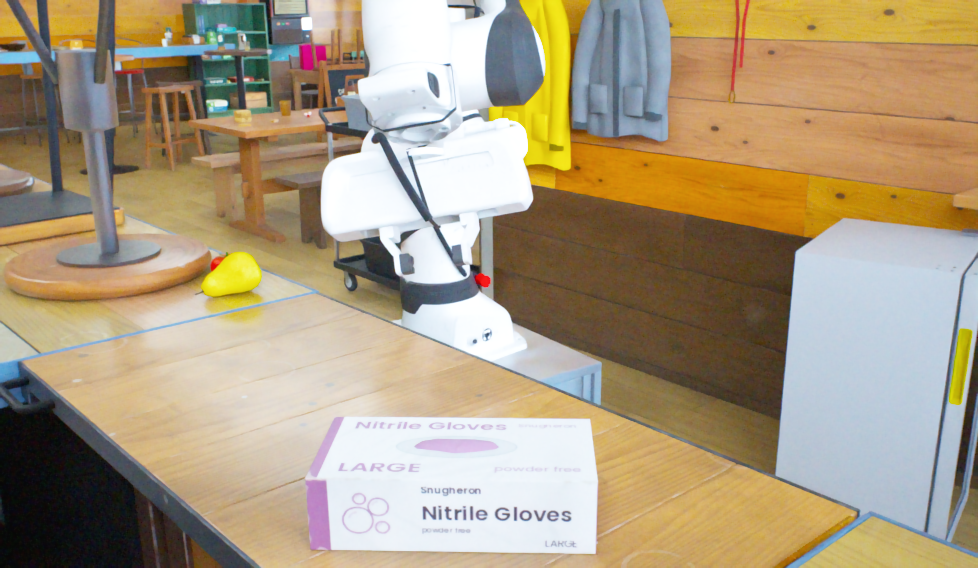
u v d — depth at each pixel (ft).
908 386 8.052
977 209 8.507
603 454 3.250
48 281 4.950
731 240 11.499
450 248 4.913
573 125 12.481
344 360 4.122
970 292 7.591
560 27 12.353
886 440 8.276
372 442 2.839
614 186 12.733
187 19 40.270
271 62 43.660
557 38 12.403
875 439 8.328
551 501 2.619
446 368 4.026
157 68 40.279
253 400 3.716
